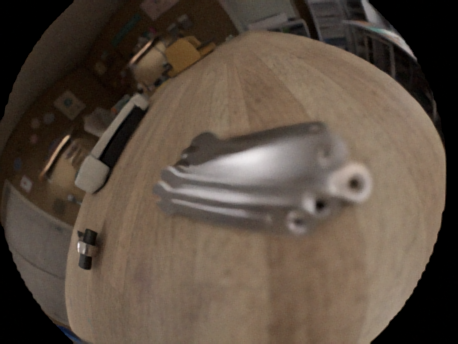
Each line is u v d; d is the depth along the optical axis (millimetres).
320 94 83
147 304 67
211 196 69
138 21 1152
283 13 985
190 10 1155
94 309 88
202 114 161
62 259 868
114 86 2032
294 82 106
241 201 61
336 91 76
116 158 312
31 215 640
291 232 51
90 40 1022
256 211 58
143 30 1305
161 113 284
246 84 148
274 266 51
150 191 134
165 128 208
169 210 95
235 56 261
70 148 1349
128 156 259
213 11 1189
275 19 1083
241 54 249
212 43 536
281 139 70
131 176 189
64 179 1209
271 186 55
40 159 881
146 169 167
